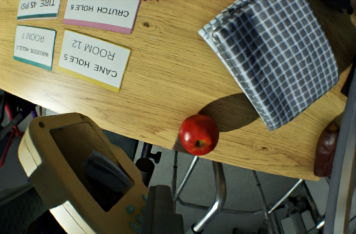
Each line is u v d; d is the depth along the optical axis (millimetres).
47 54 255
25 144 63
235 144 348
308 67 202
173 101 304
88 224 61
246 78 207
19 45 238
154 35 252
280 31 188
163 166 1469
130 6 228
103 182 84
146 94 298
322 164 325
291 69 206
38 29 229
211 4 229
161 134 337
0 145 1469
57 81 283
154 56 268
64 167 68
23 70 266
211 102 305
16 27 217
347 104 224
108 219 70
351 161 194
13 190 54
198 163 1450
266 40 197
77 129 93
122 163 109
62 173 65
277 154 363
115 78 283
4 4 180
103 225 65
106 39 252
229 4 228
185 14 237
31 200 63
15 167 1092
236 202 1733
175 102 305
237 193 1655
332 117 317
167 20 242
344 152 212
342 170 206
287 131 334
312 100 227
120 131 334
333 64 195
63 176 65
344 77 272
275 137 340
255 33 193
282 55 200
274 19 182
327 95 293
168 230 52
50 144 69
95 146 98
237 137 339
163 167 1474
